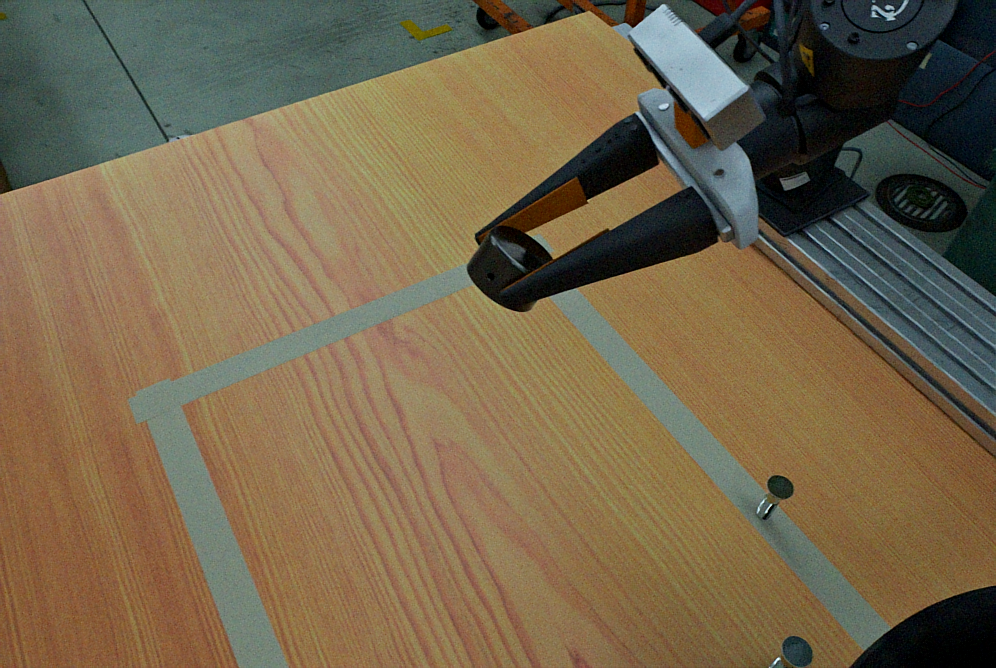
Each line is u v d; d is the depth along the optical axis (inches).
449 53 96.74
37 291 31.64
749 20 90.56
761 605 24.10
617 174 17.67
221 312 31.08
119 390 28.70
